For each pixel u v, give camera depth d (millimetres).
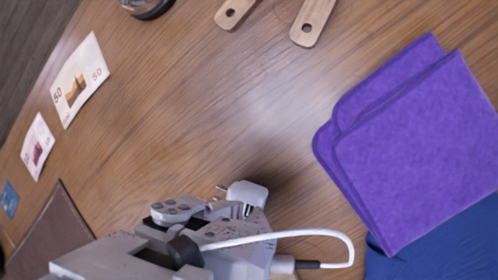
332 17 191
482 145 161
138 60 246
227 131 230
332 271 221
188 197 138
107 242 82
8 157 364
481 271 180
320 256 223
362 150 190
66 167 311
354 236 211
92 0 257
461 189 168
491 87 161
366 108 187
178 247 75
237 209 179
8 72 1743
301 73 205
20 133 341
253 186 216
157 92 245
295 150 215
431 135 173
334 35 193
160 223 108
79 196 310
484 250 177
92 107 276
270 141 220
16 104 1768
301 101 208
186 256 73
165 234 102
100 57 261
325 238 219
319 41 197
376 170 189
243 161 229
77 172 303
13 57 1694
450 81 163
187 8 223
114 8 248
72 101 281
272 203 228
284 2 199
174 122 244
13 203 381
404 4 172
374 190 193
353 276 216
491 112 157
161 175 257
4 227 409
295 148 215
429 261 192
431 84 168
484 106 157
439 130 170
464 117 163
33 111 321
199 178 245
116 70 257
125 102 258
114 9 248
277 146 219
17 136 346
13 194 376
